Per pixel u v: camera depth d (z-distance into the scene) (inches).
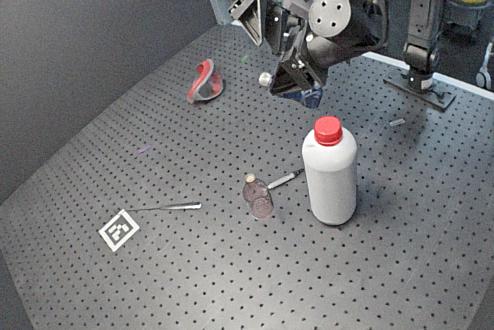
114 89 42.59
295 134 31.57
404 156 26.81
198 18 47.43
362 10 15.61
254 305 22.22
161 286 24.78
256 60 41.06
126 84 43.63
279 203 27.08
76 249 29.04
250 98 36.48
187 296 23.78
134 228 29.01
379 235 23.13
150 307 23.82
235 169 30.52
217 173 30.75
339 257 22.91
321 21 15.54
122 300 24.75
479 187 23.04
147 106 40.59
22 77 32.78
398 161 26.66
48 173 37.55
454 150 25.79
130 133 37.98
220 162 31.52
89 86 39.70
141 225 29.05
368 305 20.22
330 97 33.54
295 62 19.13
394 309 19.55
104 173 34.73
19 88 33.01
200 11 47.11
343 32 15.07
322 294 21.54
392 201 24.54
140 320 23.28
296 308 21.38
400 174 25.84
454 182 23.98
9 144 34.56
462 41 86.13
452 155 25.55
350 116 31.21
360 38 16.23
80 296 25.69
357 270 22.17
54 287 26.83
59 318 24.68
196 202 28.89
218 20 49.93
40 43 32.73
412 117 29.23
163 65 46.30
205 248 26.07
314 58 19.30
